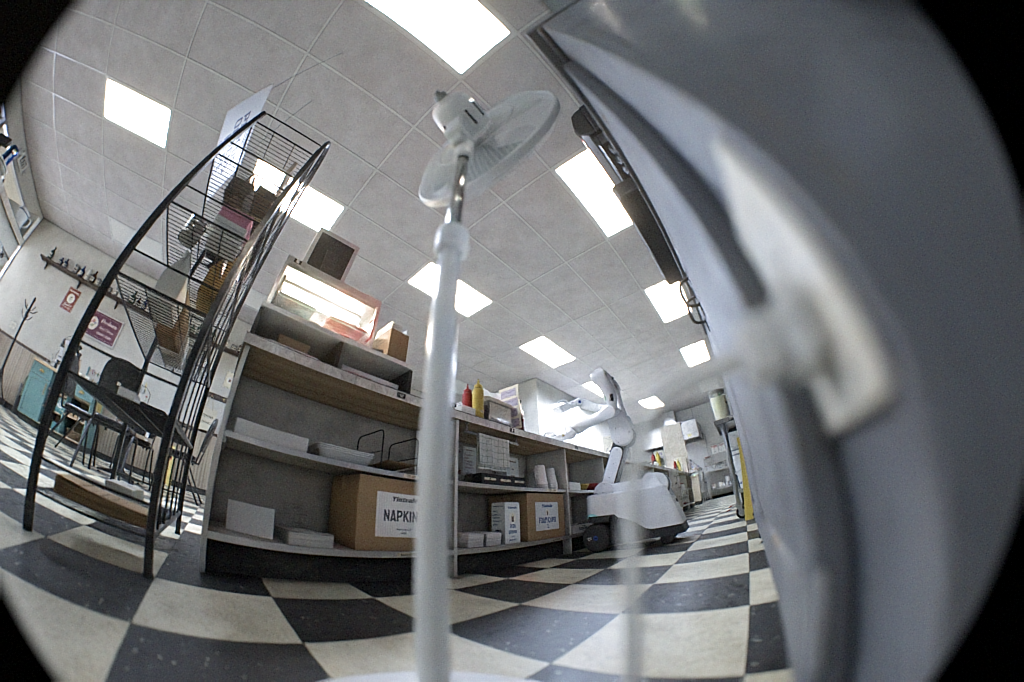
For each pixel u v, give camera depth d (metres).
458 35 1.623
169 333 0.688
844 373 0.058
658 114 0.165
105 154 1.374
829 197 0.050
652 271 3.989
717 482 7.856
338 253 1.528
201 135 1.839
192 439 0.934
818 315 0.066
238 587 0.490
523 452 2.144
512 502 1.550
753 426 0.287
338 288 1.400
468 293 4.433
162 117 1.461
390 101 2.077
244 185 0.916
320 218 3.112
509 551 1.445
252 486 0.923
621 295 4.465
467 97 0.594
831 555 0.063
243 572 0.605
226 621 0.302
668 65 0.114
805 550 0.080
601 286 4.300
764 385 0.089
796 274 0.074
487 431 1.636
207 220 0.666
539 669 0.336
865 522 0.051
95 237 2.238
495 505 1.538
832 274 0.053
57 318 1.728
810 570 0.070
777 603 0.327
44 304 1.494
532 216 3.281
